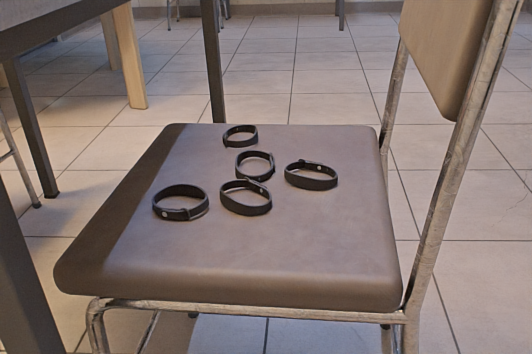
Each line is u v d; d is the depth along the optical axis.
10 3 0.305
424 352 0.943
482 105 0.366
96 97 2.385
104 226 0.556
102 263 0.497
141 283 0.487
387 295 0.458
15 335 0.417
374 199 0.588
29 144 1.427
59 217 1.423
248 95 2.335
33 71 2.848
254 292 0.474
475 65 0.360
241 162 0.689
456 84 0.382
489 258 1.190
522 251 1.209
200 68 2.782
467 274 1.141
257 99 2.280
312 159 0.690
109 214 0.578
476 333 0.980
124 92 2.439
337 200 0.589
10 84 1.335
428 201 1.434
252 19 4.053
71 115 2.173
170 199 0.604
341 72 2.624
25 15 0.321
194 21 4.058
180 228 0.547
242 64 2.828
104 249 0.517
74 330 1.025
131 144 1.870
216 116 1.346
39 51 3.279
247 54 3.029
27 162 1.759
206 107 2.207
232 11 4.190
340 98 2.256
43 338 0.432
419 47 0.519
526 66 2.624
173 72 2.727
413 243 1.255
